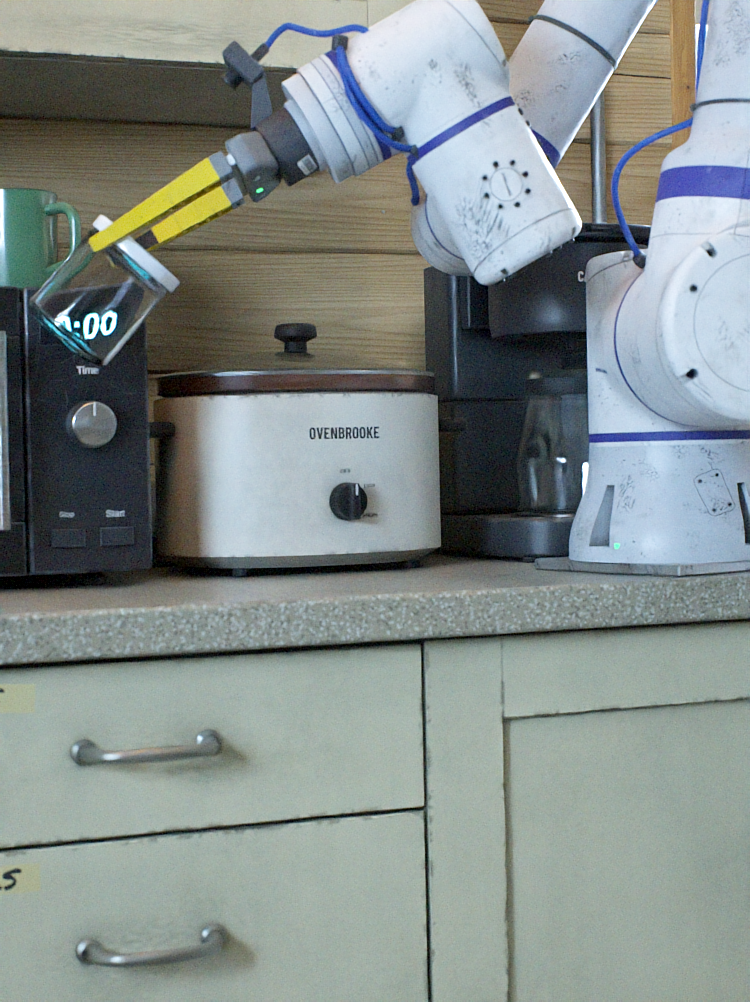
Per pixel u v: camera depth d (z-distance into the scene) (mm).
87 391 1626
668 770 1616
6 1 1681
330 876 1492
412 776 1518
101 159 2019
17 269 1686
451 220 1507
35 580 1764
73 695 1413
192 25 1745
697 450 1652
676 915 1621
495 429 2029
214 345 2069
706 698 1620
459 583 1588
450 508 2027
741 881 1645
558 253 1866
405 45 1471
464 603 1506
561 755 1577
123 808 1429
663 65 2276
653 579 1583
